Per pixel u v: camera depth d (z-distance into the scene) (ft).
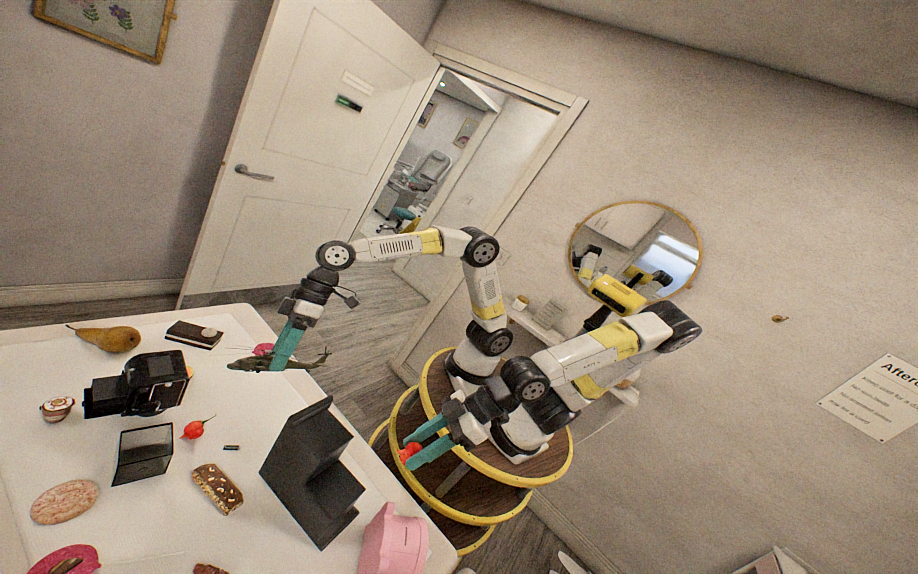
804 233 4.034
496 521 3.173
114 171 4.646
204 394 2.784
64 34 3.605
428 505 3.162
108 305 5.544
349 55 5.125
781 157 4.104
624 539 5.219
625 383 4.666
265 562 2.057
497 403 1.951
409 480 3.144
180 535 1.987
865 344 3.825
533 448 2.954
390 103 6.245
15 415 2.112
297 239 6.821
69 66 3.771
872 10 2.817
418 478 3.178
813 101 3.941
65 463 2.026
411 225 13.265
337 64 5.086
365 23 4.982
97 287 5.424
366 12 4.891
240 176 5.158
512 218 5.889
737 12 3.554
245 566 2.001
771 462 4.290
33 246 4.575
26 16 3.374
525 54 5.632
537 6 5.494
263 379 3.168
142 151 4.713
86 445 2.146
